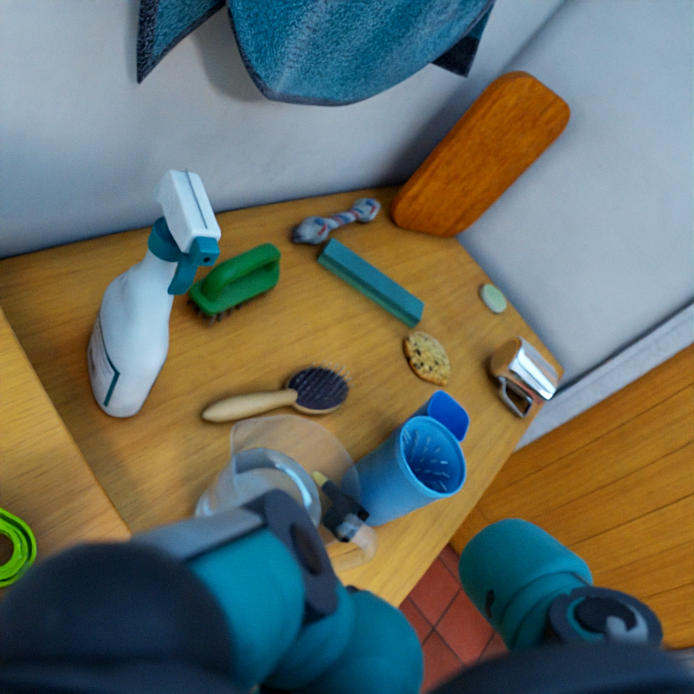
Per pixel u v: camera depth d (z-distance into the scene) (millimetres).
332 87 498
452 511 684
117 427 495
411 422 558
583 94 923
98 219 596
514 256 1134
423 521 646
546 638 87
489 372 920
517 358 866
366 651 77
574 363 1125
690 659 1169
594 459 1233
